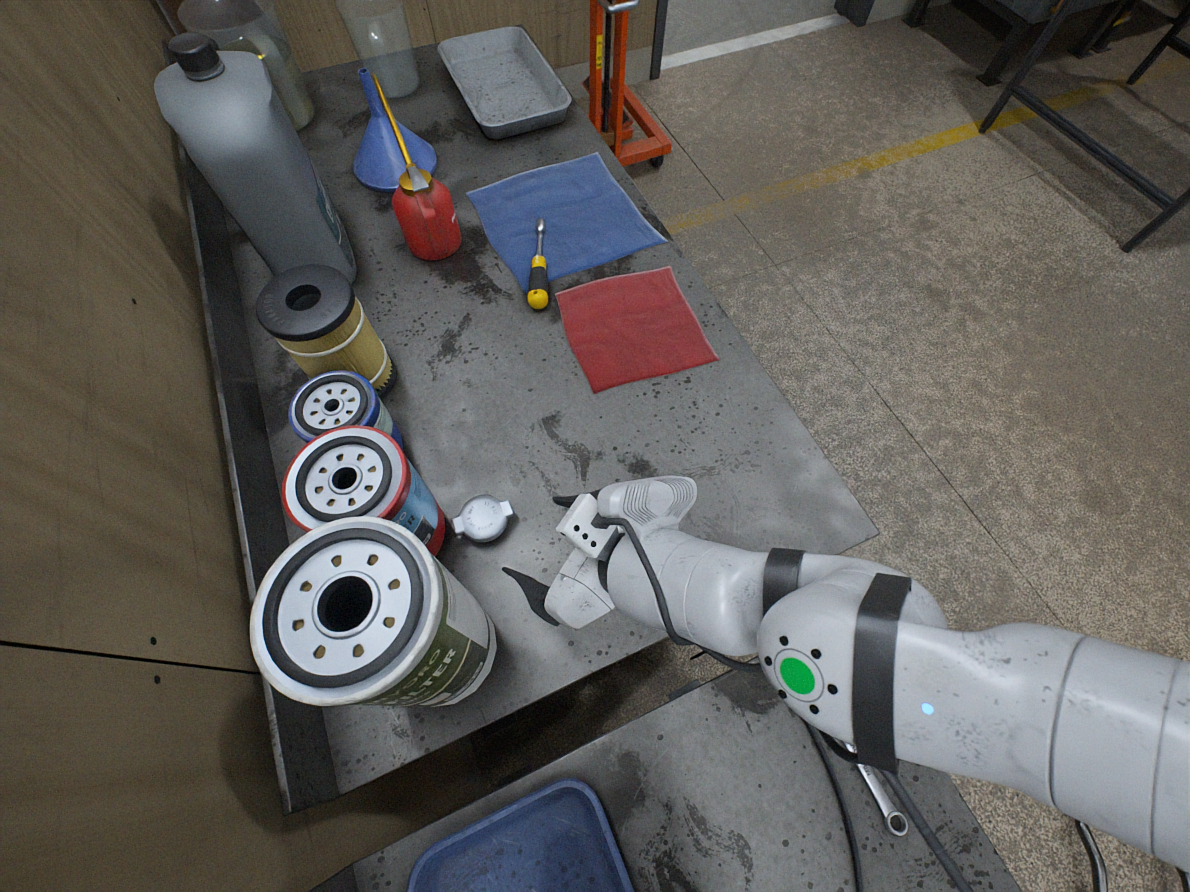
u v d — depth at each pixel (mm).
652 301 851
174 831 377
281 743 486
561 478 713
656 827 543
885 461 1728
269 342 807
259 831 463
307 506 487
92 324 507
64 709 333
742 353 809
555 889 517
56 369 439
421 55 1151
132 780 360
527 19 2210
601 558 422
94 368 486
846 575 295
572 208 944
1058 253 2156
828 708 255
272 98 646
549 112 1006
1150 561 1592
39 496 375
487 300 849
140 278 629
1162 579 1568
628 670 1439
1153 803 177
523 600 642
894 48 2807
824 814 550
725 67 2709
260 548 590
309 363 668
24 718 307
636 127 2483
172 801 386
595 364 795
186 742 420
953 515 1649
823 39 2837
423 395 768
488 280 867
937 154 2424
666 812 549
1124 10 2672
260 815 472
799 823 546
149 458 514
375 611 350
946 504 1665
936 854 238
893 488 1687
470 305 844
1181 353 1939
